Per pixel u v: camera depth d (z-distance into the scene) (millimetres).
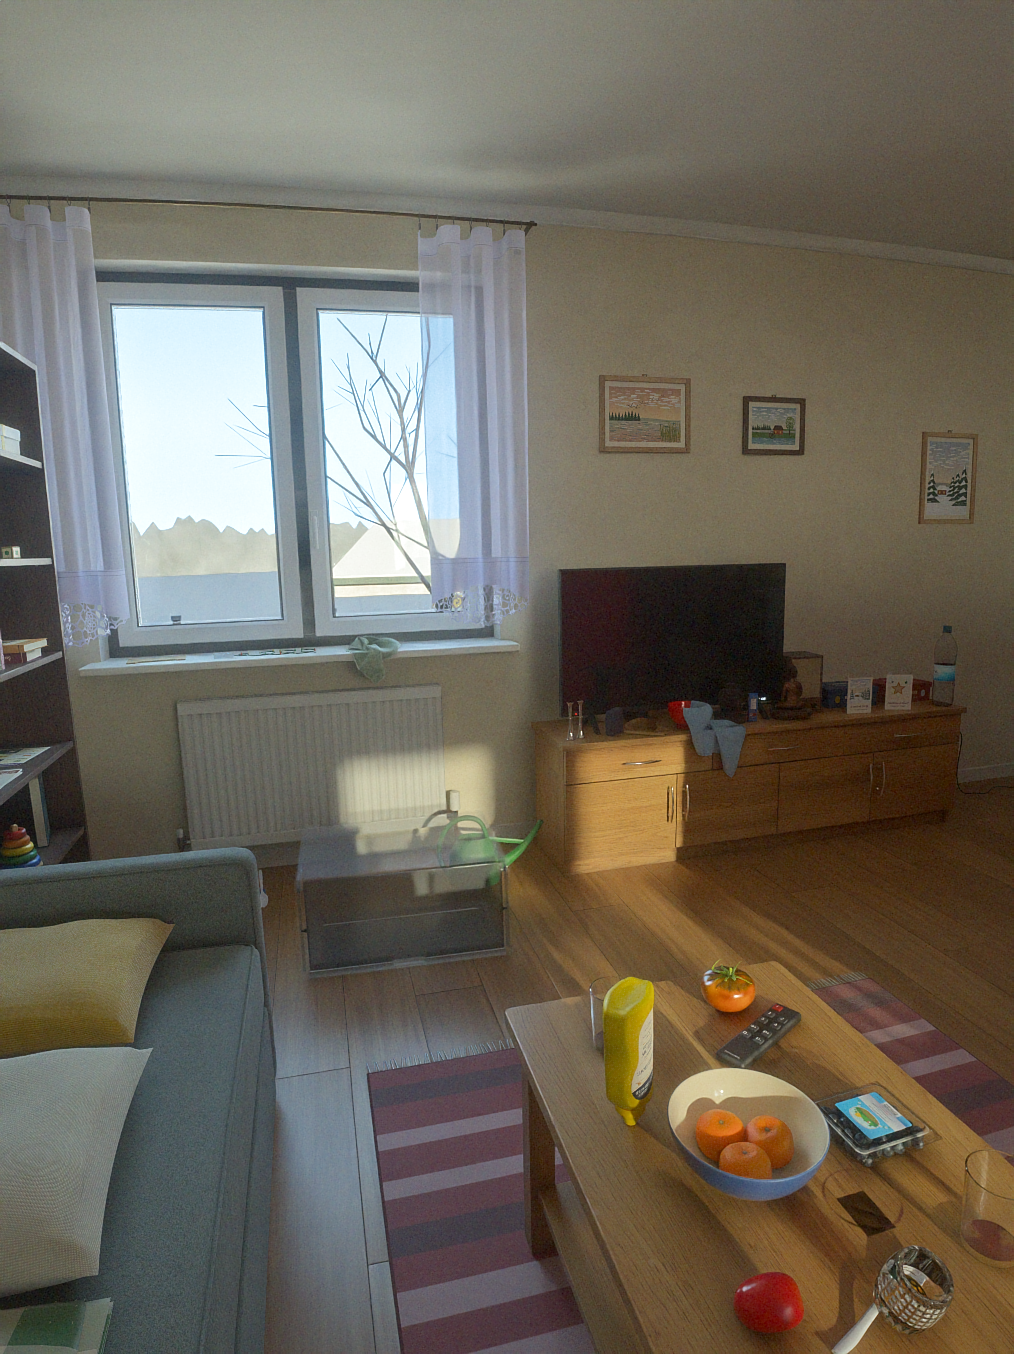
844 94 2069
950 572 3555
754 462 3218
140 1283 783
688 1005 1247
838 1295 731
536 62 1926
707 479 3178
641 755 2791
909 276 3262
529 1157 1239
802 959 2203
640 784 2809
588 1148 946
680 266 3007
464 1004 2037
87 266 2285
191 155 2327
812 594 3387
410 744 2948
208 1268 817
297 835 2890
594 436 3032
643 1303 735
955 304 3340
